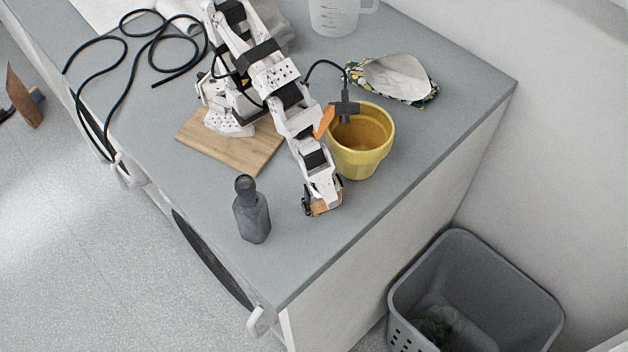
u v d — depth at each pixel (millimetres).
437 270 1412
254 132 786
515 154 1003
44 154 1923
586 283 1060
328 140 681
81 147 1941
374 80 853
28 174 1862
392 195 730
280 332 1327
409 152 777
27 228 1713
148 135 804
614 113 754
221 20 575
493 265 1232
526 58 833
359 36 950
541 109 876
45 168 1879
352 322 1161
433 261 1316
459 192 1134
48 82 1921
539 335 1176
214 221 706
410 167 760
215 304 1548
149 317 1520
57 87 1525
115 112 838
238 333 1492
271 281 651
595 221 931
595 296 1060
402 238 962
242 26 632
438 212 1086
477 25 872
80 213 1752
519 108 918
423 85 846
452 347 1422
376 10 1002
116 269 1619
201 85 753
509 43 842
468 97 850
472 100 845
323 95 853
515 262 1235
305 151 610
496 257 1205
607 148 807
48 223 1726
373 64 883
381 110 704
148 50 936
